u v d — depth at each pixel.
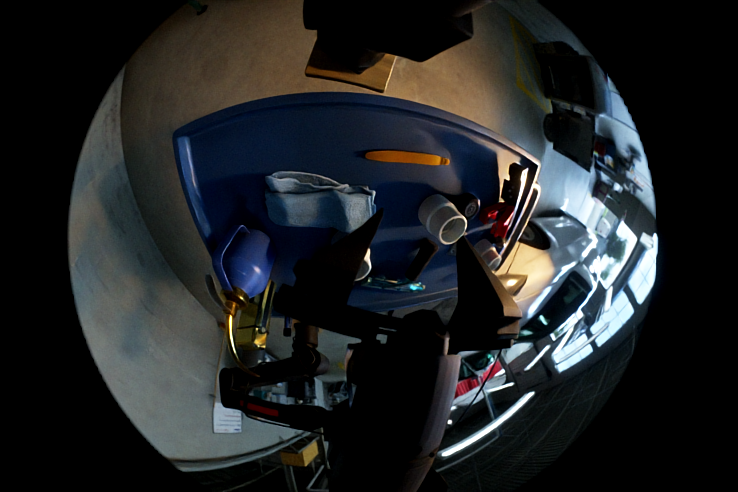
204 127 0.119
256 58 0.430
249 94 0.562
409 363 0.059
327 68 0.115
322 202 0.184
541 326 1.448
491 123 0.835
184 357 0.874
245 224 0.221
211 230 0.209
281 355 2.858
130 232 0.503
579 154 0.497
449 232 0.242
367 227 0.103
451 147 0.202
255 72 0.488
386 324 0.086
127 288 0.391
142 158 0.417
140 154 0.386
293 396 3.071
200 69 0.311
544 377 3.342
